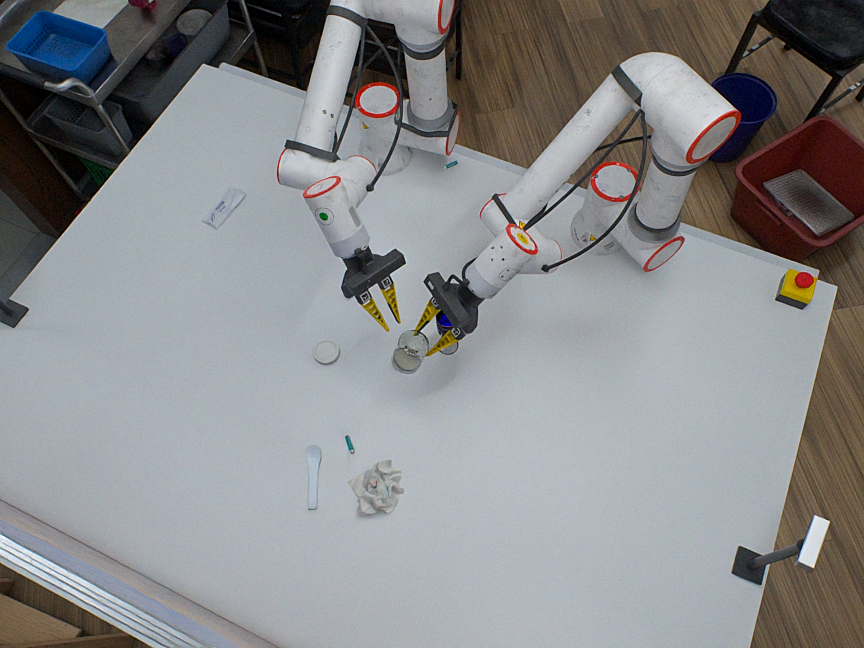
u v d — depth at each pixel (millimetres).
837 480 2313
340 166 1408
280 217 1889
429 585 1470
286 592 1469
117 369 1700
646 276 1789
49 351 1725
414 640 1424
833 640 2104
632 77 1286
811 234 2726
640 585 1463
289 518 1536
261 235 1865
